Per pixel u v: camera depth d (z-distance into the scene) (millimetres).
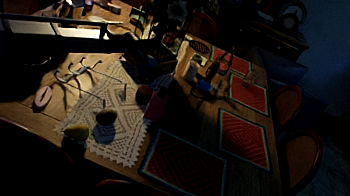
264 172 1462
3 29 789
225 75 2148
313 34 3603
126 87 1572
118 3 2427
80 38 937
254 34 3295
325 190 2844
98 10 2180
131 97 1523
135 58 1116
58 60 1533
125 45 1045
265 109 1964
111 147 1213
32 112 1201
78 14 1596
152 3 1426
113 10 2247
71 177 1021
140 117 1423
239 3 3319
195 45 2319
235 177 1356
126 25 2165
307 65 3813
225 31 3365
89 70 1566
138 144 1280
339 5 3382
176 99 1579
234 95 1954
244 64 2435
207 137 1505
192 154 1364
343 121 4098
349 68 3723
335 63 3727
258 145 1617
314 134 1623
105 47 1010
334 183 2991
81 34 953
